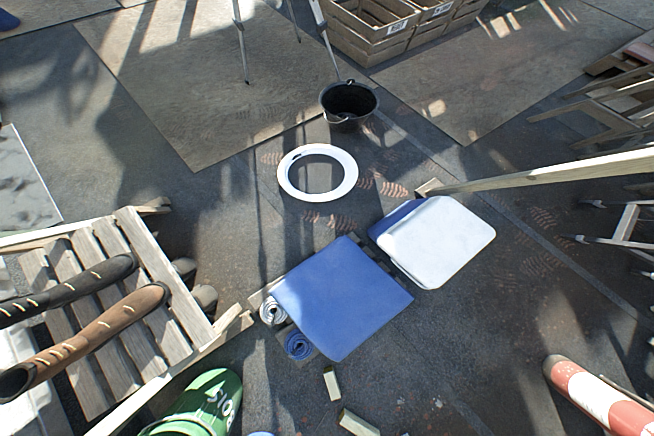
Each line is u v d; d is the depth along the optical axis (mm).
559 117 1214
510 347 791
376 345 781
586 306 849
